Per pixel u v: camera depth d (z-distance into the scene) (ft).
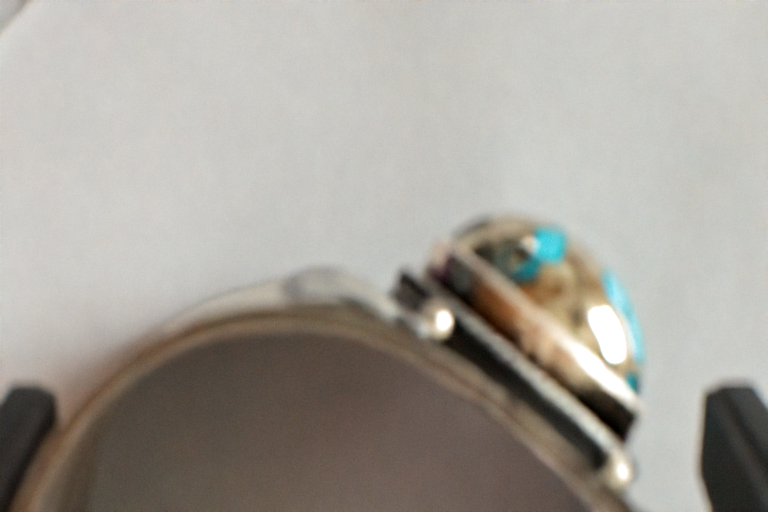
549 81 0.437
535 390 0.353
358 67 0.442
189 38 0.446
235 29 0.444
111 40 0.448
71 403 0.460
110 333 0.457
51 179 0.454
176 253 0.452
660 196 0.437
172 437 0.458
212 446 0.457
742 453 0.350
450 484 0.451
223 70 0.446
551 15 0.435
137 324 0.456
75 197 0.454
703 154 0.434
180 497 0.459
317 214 0.447
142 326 0.455
